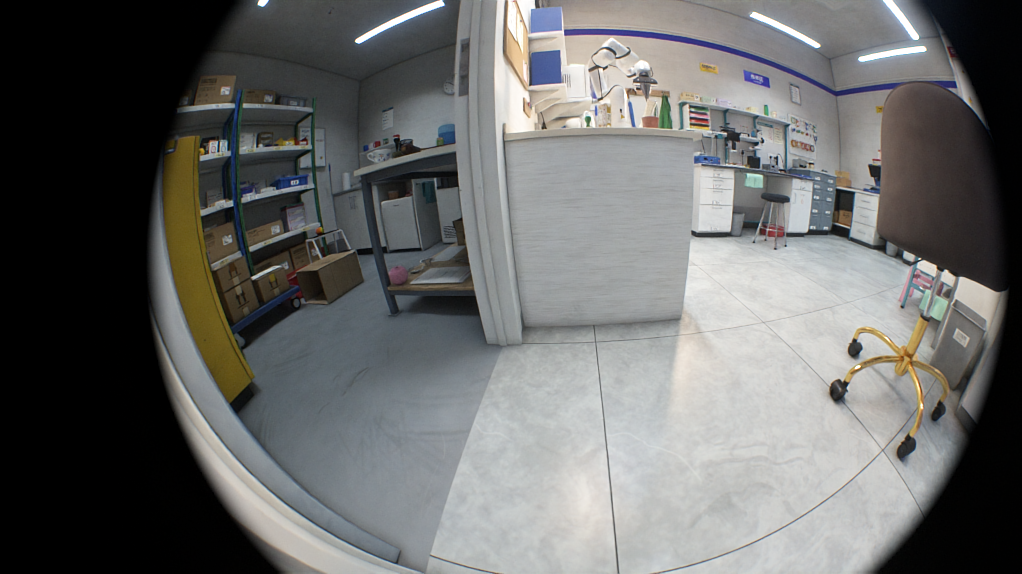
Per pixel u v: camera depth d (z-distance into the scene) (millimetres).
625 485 413
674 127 2599
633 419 599
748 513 271
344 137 2228
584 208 919
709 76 2355
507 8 653
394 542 201
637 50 2287
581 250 971
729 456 430
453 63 2287
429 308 1237
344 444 395
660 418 590
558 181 887
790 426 446
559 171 875
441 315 1169
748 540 209
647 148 847
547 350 919
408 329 1029
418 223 2383
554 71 1234
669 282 1017
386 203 2279
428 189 2415
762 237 2465
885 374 415
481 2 533
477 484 406
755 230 2827
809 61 2057
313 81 1384
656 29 2158
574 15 2124
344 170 2351
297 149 1273
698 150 2680
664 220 934
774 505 261
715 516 293
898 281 999
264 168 1072
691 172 872
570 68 1471
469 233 811
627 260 985
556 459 491
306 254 1591
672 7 2029
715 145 2651
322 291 1399
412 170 924
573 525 326
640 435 545
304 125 1493
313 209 1892
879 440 229
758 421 502
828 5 852
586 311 1057
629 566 226
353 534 121
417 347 903
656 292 1031
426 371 772
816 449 341
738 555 185
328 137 1939
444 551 225
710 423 541
